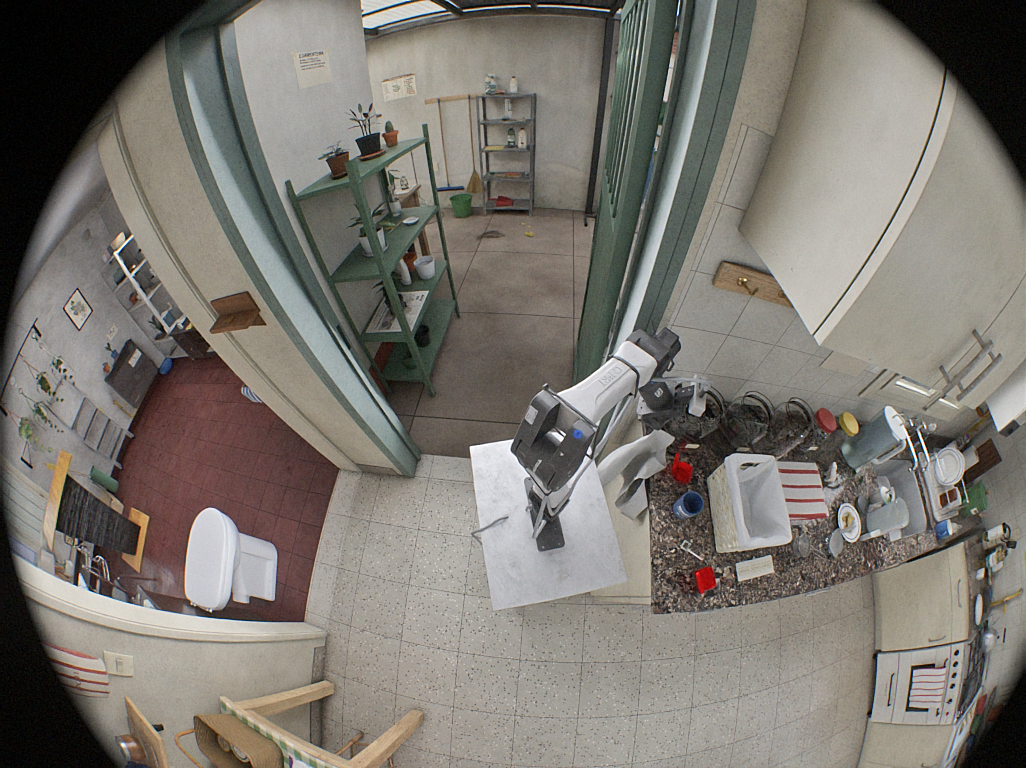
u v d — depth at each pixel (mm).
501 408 1957
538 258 2846
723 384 815
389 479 1696
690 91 266
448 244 3000
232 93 184
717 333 658
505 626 1339
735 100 236
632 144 472
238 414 1879
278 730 496
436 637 1290
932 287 151
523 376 2087
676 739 1006
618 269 728
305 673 983
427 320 2103
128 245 985
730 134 292
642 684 1186
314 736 850
